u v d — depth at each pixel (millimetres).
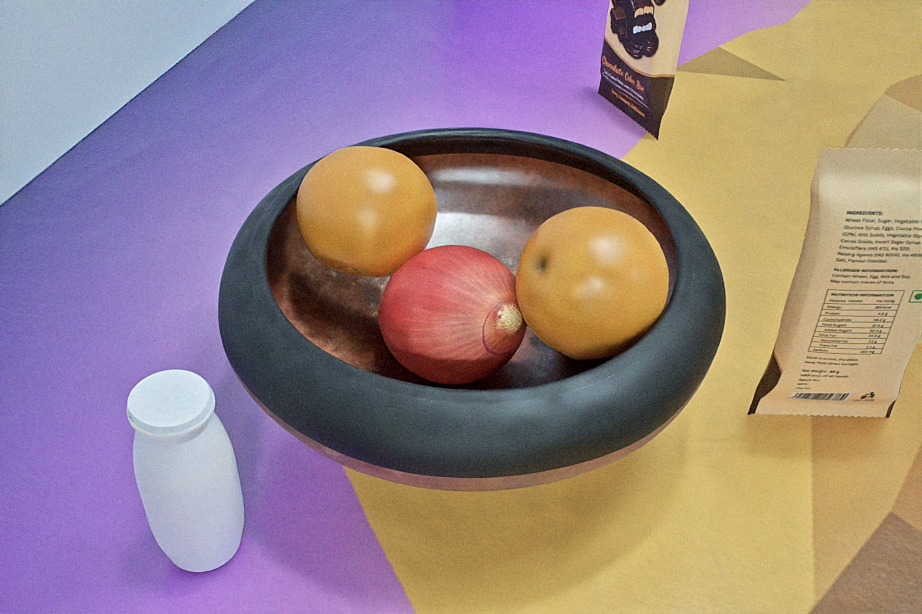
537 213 638
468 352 518
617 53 799
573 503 553
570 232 486
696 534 539
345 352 570
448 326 513
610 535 538
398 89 856
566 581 518
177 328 647
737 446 582
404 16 948
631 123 821
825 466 572
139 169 770
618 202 619
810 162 784
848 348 541
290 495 555
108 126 812
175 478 468
